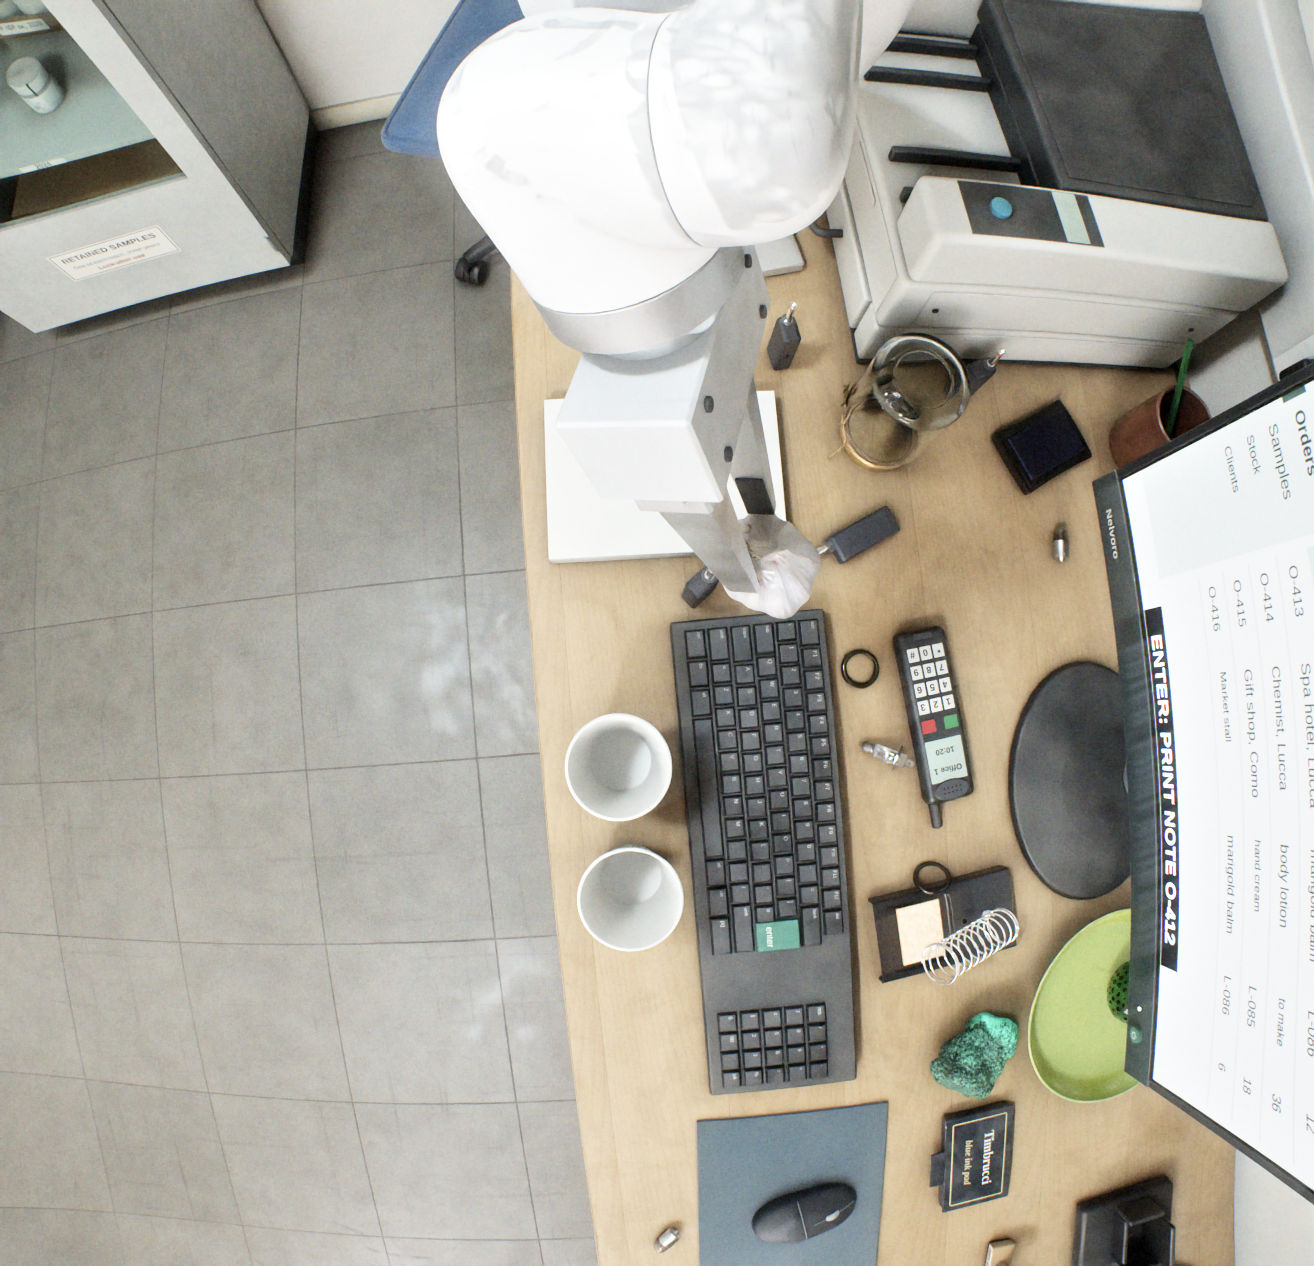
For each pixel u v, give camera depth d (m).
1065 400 0.748
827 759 0.689
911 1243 0.679
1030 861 0.703
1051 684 0.713
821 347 0.747
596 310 0.249
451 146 0.203
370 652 1.455
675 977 0.699
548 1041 1.406
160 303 1.505
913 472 0.738
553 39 0.183
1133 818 0.624
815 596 0.728
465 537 1.474
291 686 1.448
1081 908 0.709
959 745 0.697
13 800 1.416
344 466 1.481
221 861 1.419
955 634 0.727
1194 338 0.657
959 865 0.711
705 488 0.300
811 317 0.749
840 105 0.188
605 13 0.187
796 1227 0.643
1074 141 0.530
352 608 1.461
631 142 0.188
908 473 0.738
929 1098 0.693
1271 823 0.441
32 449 1.476
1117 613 0.636
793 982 0.681
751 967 0.684
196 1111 1.374
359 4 1.202
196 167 1.056
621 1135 0.686
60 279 1.246
